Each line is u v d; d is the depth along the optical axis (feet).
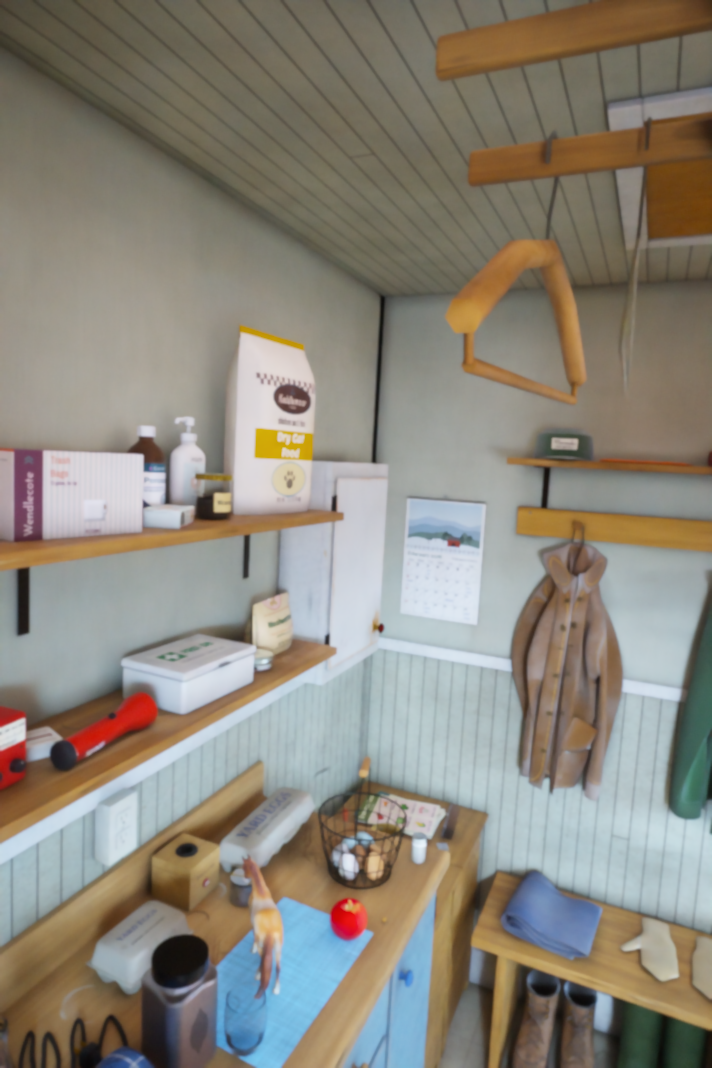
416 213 5.006
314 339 6.211
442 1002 6.548
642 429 6.627
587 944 6.219
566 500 6.978
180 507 3.824
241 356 4.589
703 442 6.414
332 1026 3.599
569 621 6.639
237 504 4.688
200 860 4.511
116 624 4.204
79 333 3.732
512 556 7.255
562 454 6.314
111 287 3.914
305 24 2.880
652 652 6.741
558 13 1.422
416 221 5.173
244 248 5.078
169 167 4.261
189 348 4.602
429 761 7.815
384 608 7.931
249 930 4.288
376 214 5.071
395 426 7.704
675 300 6.423
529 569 7.190
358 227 5.377
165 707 3.952
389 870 4.952
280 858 5.069
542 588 6.934
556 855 7.277
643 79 3.150
